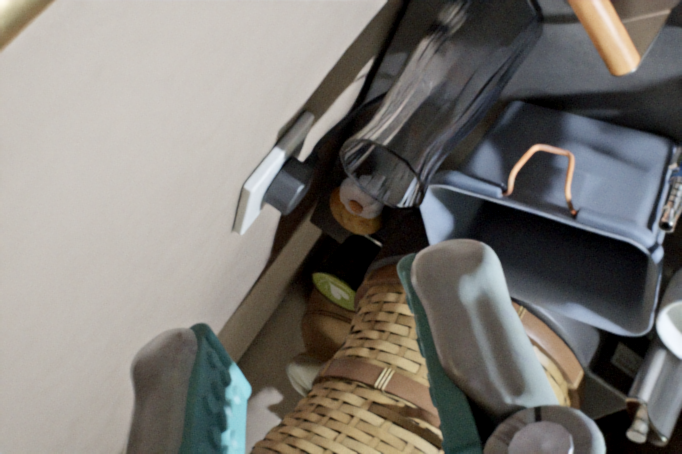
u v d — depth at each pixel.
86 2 0.193
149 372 0.101
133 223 0.365
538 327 0.740
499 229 0.698
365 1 0.537
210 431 0.095
